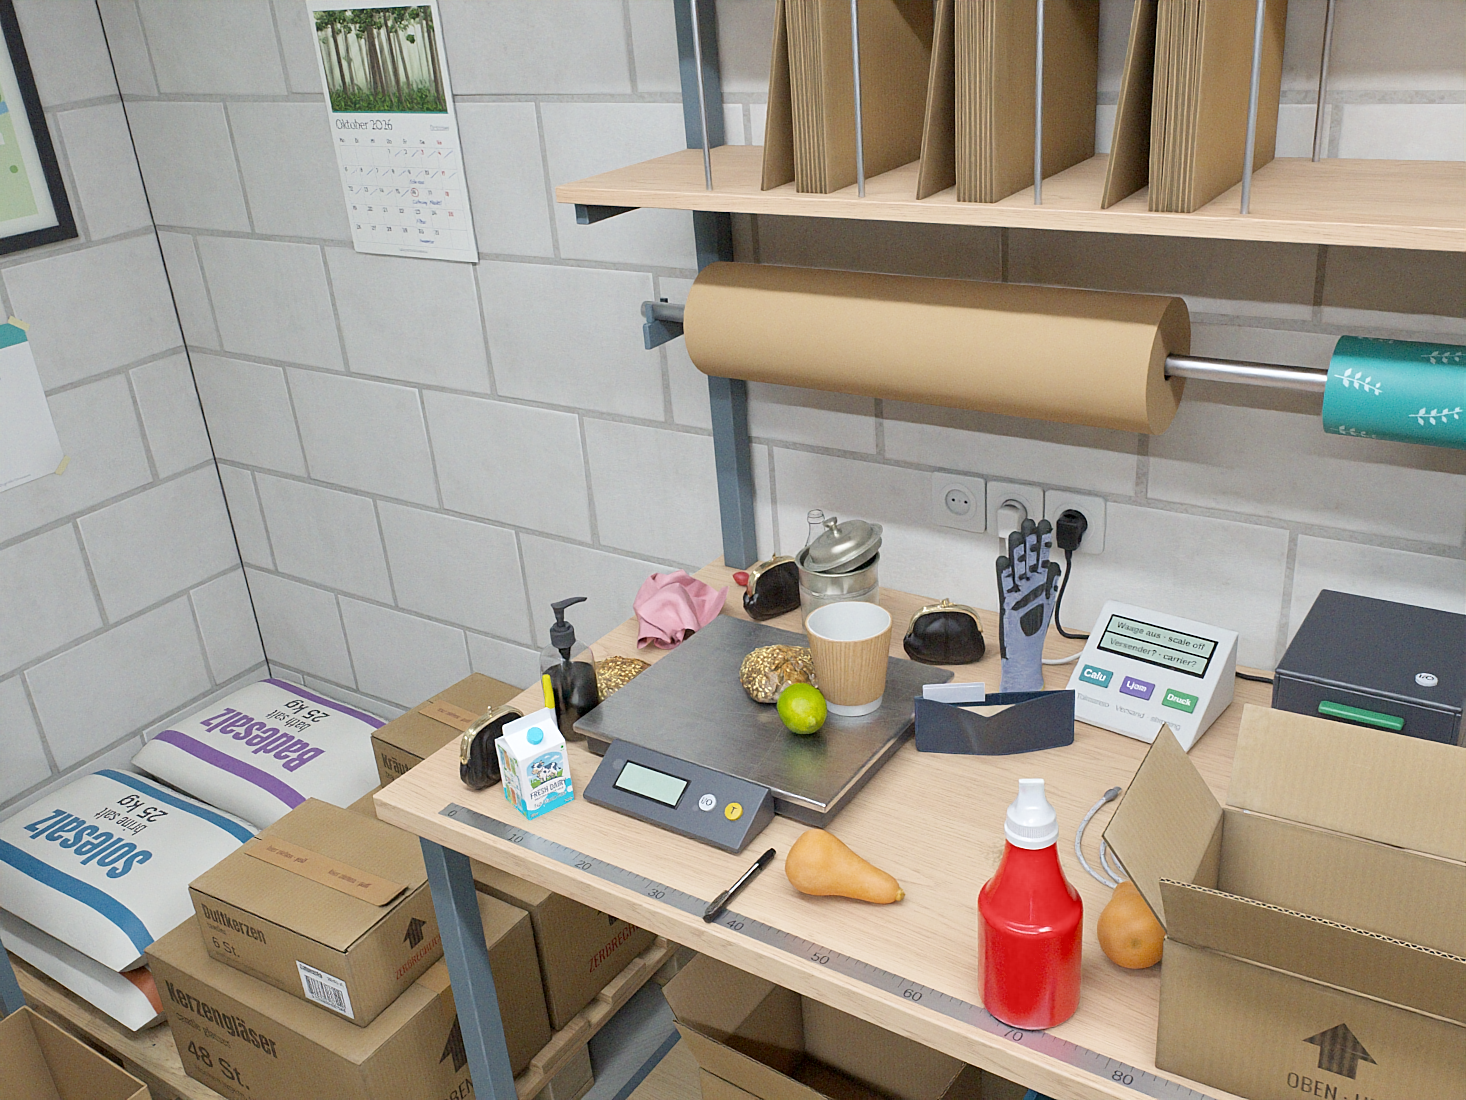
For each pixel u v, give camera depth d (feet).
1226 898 3.263
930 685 5.167
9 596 8.479
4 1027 7.141
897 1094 6.632
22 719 8.691
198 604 9.634
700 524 7.161
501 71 6.703
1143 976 4.104
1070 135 4.887
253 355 8.800
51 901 7.681
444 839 5.127
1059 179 4.742
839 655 5.109
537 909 7.091
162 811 8.282
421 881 6.581
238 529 9.727
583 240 6.839
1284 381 4.547
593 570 7.771
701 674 5.652
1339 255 4.869
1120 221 4.185
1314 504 5.278
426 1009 6.478
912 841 4.783
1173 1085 3.719
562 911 7.271
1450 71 4.460
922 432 6.156
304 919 6.385
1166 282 5.261
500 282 7.283
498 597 8.357
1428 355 4.237
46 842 8.070
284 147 7.834
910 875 4.615
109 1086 6.939
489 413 7.741
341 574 9.221
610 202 5.280
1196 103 3.956
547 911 7.160
